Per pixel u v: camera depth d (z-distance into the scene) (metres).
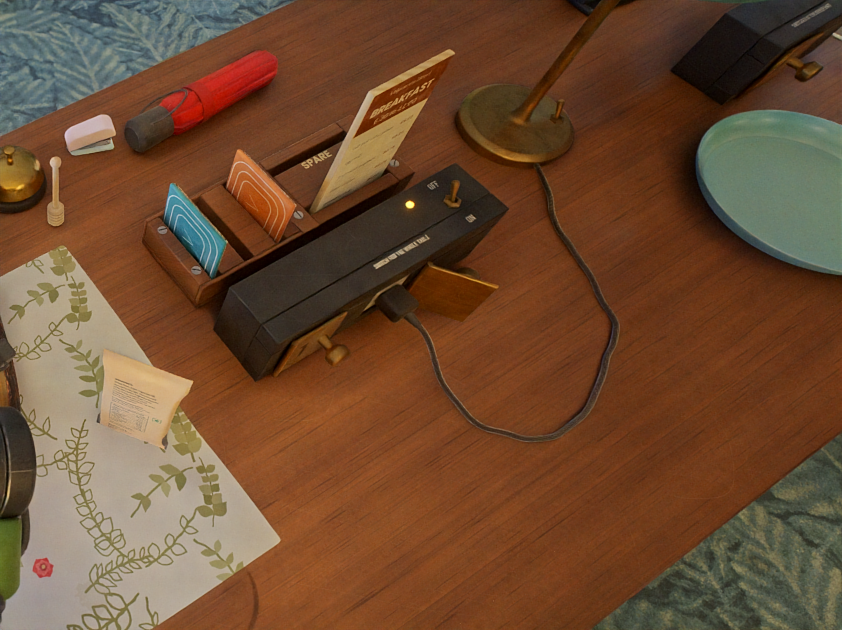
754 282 0.797
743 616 1.439
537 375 0.754
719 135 0.883
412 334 0.784
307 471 0.715
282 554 0.677
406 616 0.647
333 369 0.767
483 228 0.756
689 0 1.022
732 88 0.905
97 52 2.310
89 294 0.825
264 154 0.916
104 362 0.605
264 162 0.852
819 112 0.912
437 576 0.662
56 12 2.413
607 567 0.660
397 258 0.725
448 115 0.935
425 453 0.719
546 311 0.791
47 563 0.681
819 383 0.737
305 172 0.842
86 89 2.231
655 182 0.869
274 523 0.692
